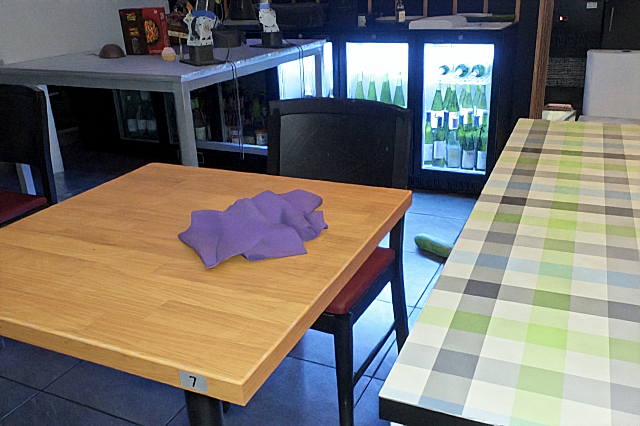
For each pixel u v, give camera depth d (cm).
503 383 62.4
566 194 113.2
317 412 173.9
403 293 179.1
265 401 179.3
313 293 88.0
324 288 89.4
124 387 188.0
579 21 453.6
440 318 74.5
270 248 102.0
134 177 143.7
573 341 68.9
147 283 92.9
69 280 94.8
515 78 352.6
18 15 277.6
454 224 298.4
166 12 361.6
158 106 405.4
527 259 88.6
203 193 131.0
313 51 315.6
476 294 79.7
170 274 95.4
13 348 210.7
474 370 64.6
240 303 86.1
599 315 73.8
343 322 141.5
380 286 162.9
